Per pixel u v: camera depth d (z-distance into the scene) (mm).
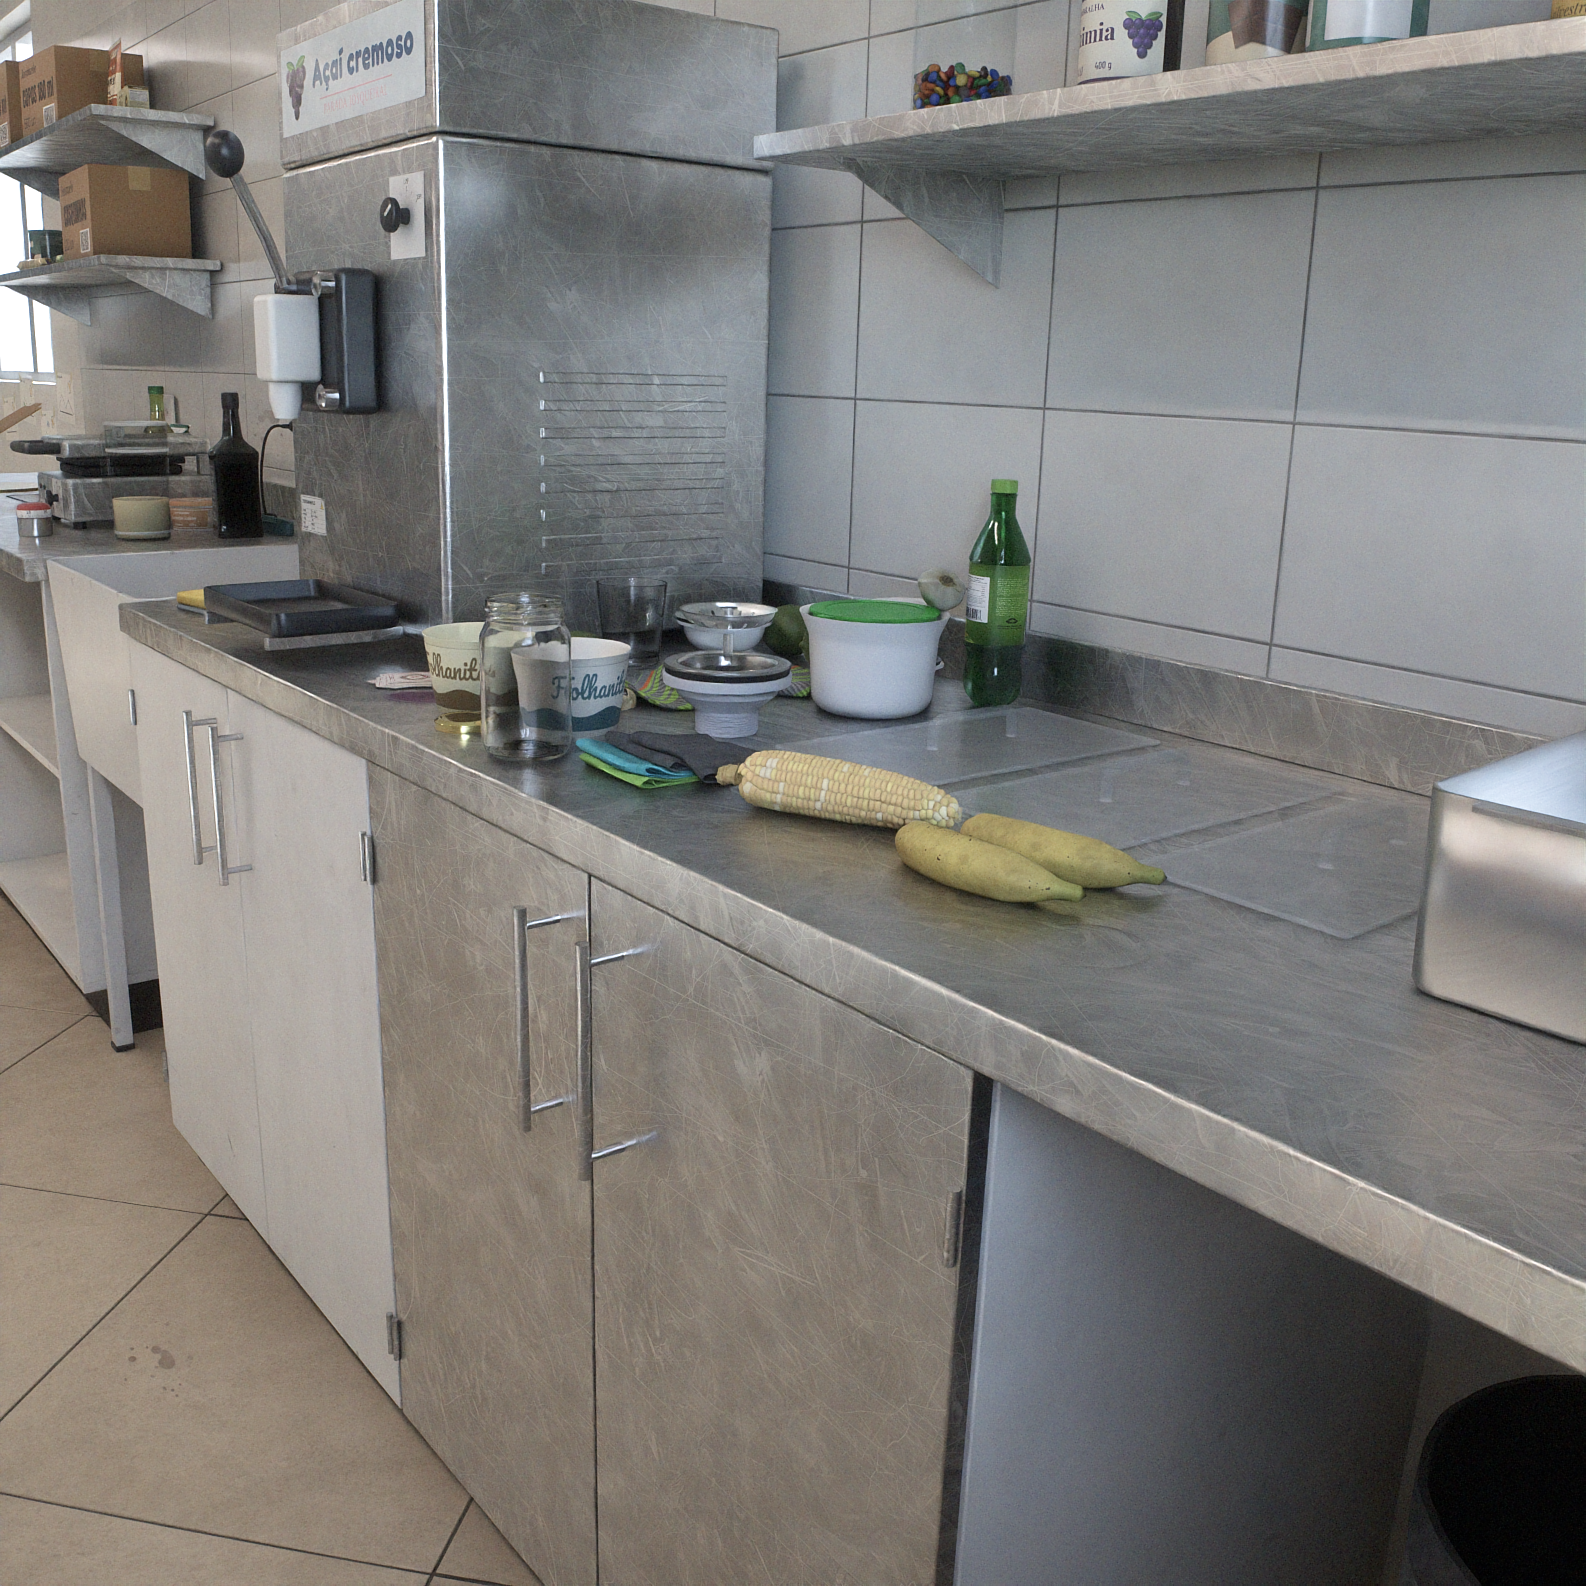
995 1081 865
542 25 1559
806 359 1850
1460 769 1246
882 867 1049
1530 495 1183
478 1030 1355
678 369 1760
